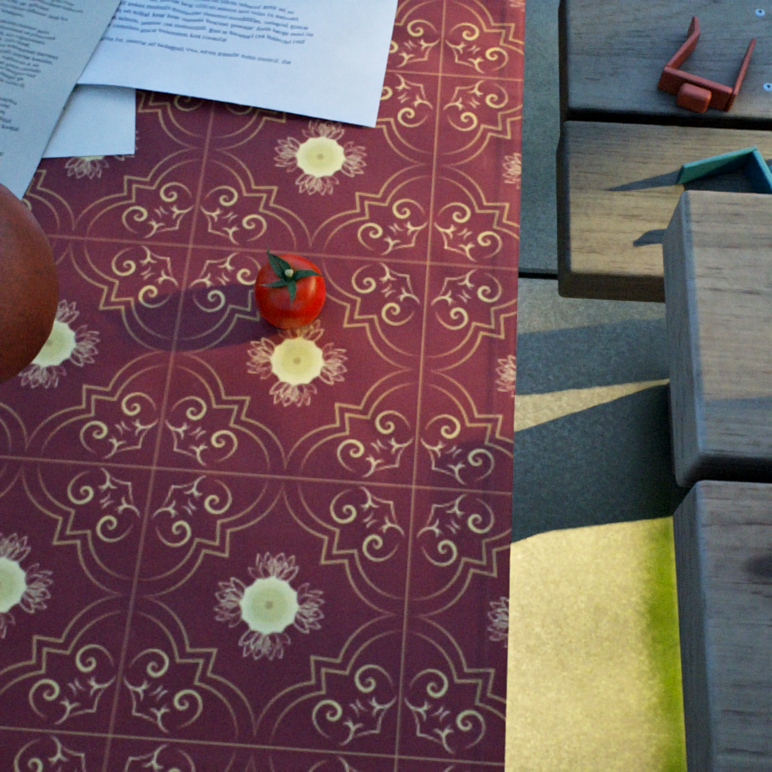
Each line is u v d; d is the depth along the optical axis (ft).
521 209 4.608
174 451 1.583
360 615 1.496
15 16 1.878
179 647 1.473
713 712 1.390
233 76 1.846
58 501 1.549
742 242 1.662
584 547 4.036
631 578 3.994
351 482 1.571
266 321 1.670
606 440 4.206
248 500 1.557
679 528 1.579
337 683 1.459
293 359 1.646
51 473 1.565
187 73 1.844
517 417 4.235
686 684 1.502
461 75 1.864
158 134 1.800
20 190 1.748
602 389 4.290
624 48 3.067
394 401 1.623
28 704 1.439
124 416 1.602
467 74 1.865
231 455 1.583
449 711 1.449
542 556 4.019
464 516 1.555
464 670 1.470
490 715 1.448
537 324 4.397
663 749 3.760
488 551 1.536
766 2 3.146
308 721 1.439
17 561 1.514
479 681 1.465
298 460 1.582
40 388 1.617
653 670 3.865
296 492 1.563
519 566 4.002
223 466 1.576
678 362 1.662
